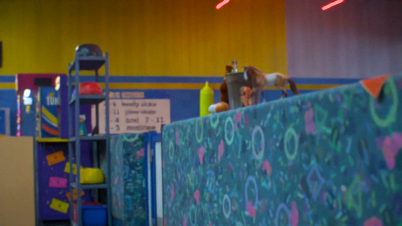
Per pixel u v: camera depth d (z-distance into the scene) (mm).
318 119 1921
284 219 2160
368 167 1647
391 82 1544
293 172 2093
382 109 1583
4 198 4715
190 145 3270
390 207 1546
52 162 6897
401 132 1503
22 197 4793
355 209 1710
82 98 5799
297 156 2063
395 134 1527
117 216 5495
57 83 7232
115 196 5582
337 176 1808
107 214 6228
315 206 1940
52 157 6901
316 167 1934
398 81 1515
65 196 6911
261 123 2357
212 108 3075
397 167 1518
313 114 1953
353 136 1722
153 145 4947
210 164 2951
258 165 2387
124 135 5224
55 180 6893
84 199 6966
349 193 1742
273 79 2548
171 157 3650
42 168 6863
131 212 5198
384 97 1573
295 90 2563
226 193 2737
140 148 5253
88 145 7017
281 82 2555
